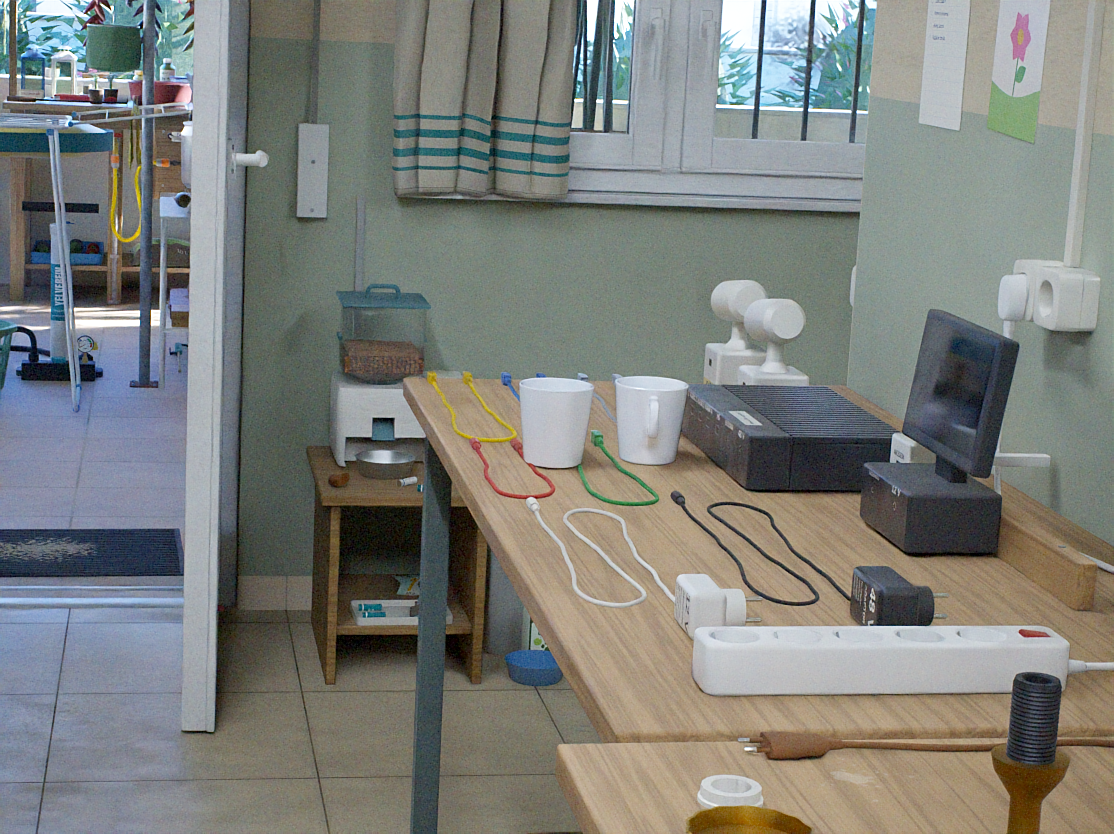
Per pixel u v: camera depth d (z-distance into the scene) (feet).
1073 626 6.336
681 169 15.851
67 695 13.793
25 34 56.160
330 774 12.645
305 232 15.407
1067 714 5.525
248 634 15.280
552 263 15.772
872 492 7.357
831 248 16.127
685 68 15.760
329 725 13.483
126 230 31.966
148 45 23.641
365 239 15.494
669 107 15.796
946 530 7.044
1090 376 7.601
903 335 9.514
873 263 9.928
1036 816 3.974
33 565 16.680
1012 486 8.206
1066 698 5.656
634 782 4.886
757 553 6.998
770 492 7.892
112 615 15.568
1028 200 8.168
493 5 14.894
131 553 17.157
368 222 15.473
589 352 15.955
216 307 12.654
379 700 14.006
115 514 18.494
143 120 23.811
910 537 7.027
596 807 4.722
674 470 8.181
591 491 7.702
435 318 15.699
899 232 9.586
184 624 13.033
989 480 8.291
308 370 15.609
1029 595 6.655
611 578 6.604
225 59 12.379
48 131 21.887
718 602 5.966
